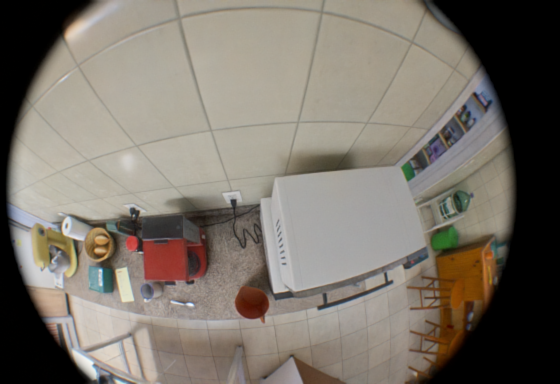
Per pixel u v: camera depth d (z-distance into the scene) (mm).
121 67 181
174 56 200
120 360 1000
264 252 839
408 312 1318
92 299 647
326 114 368
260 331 1359
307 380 778
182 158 449
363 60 232
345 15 157
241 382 948
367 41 194
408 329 1216
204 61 222
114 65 172
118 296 690
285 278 431
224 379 1093
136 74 205
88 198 545
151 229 570
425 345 1039
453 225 1432
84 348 531
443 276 1319
